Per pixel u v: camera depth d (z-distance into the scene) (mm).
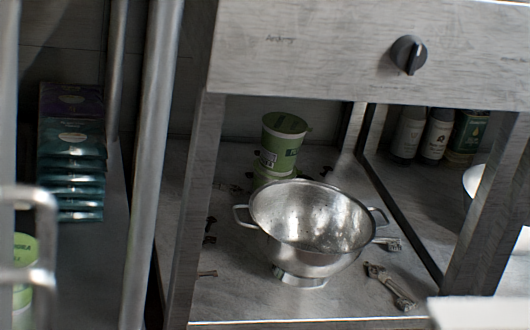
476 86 1118
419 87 1095
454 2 1036
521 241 1537
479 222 1296
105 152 1385
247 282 1385
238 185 1649
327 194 1494
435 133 1858
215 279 1375
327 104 1883
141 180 1075
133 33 1670
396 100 1098
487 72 1109
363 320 1358
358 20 1016
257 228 1333
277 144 1484
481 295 1394
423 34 1051
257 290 1370
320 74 1046
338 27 1015
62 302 1252
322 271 1332
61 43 1643
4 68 429
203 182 1122
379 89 1081
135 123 1786
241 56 1004
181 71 1744
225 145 1820
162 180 1633
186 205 1137
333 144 1950
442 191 1817
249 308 1323
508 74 1120
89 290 1289
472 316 465
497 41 1086
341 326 1353
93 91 1571
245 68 1014
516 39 1091
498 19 1067
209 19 1010
